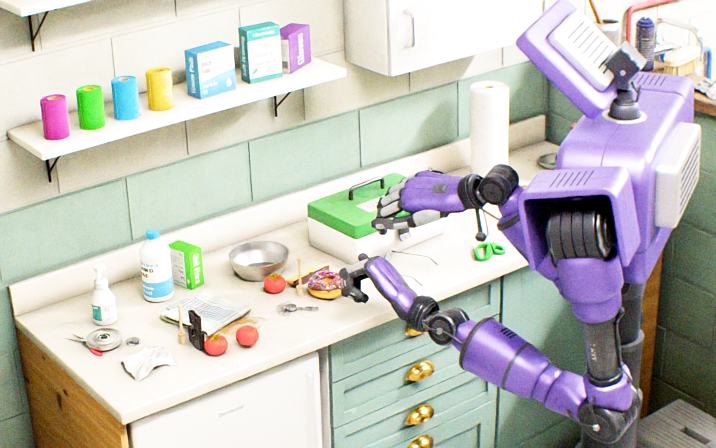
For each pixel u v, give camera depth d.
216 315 3.400
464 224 3.843
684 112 2.979
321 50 3.793
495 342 3.044
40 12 3.275
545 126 4.419
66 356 3.308
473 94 4.016
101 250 3.626
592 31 2.886
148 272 3.500
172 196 3.688
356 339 3.447
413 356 3.577
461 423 3.789
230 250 3.657
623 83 2.803
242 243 3.693
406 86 4.021
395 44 3.648
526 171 4.172
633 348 3.051
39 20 3.282
